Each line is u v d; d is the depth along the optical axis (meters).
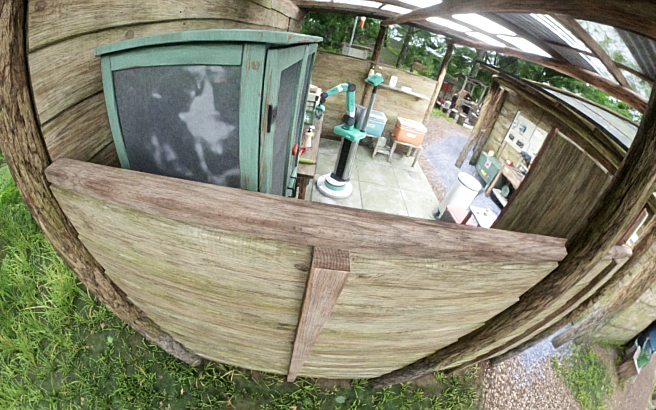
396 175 3.758
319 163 3.530
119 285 0.478
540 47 1.163
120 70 0.323
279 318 0.481
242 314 0.485
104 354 0.838
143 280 0.422
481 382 1.330
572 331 1.378
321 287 0.303
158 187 0.272
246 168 0.502
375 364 0.862
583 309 0.809
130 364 0.907
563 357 1.398
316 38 0.743
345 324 0.497
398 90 3.524
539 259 0.356
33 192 0.182
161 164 0.497
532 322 0.759
